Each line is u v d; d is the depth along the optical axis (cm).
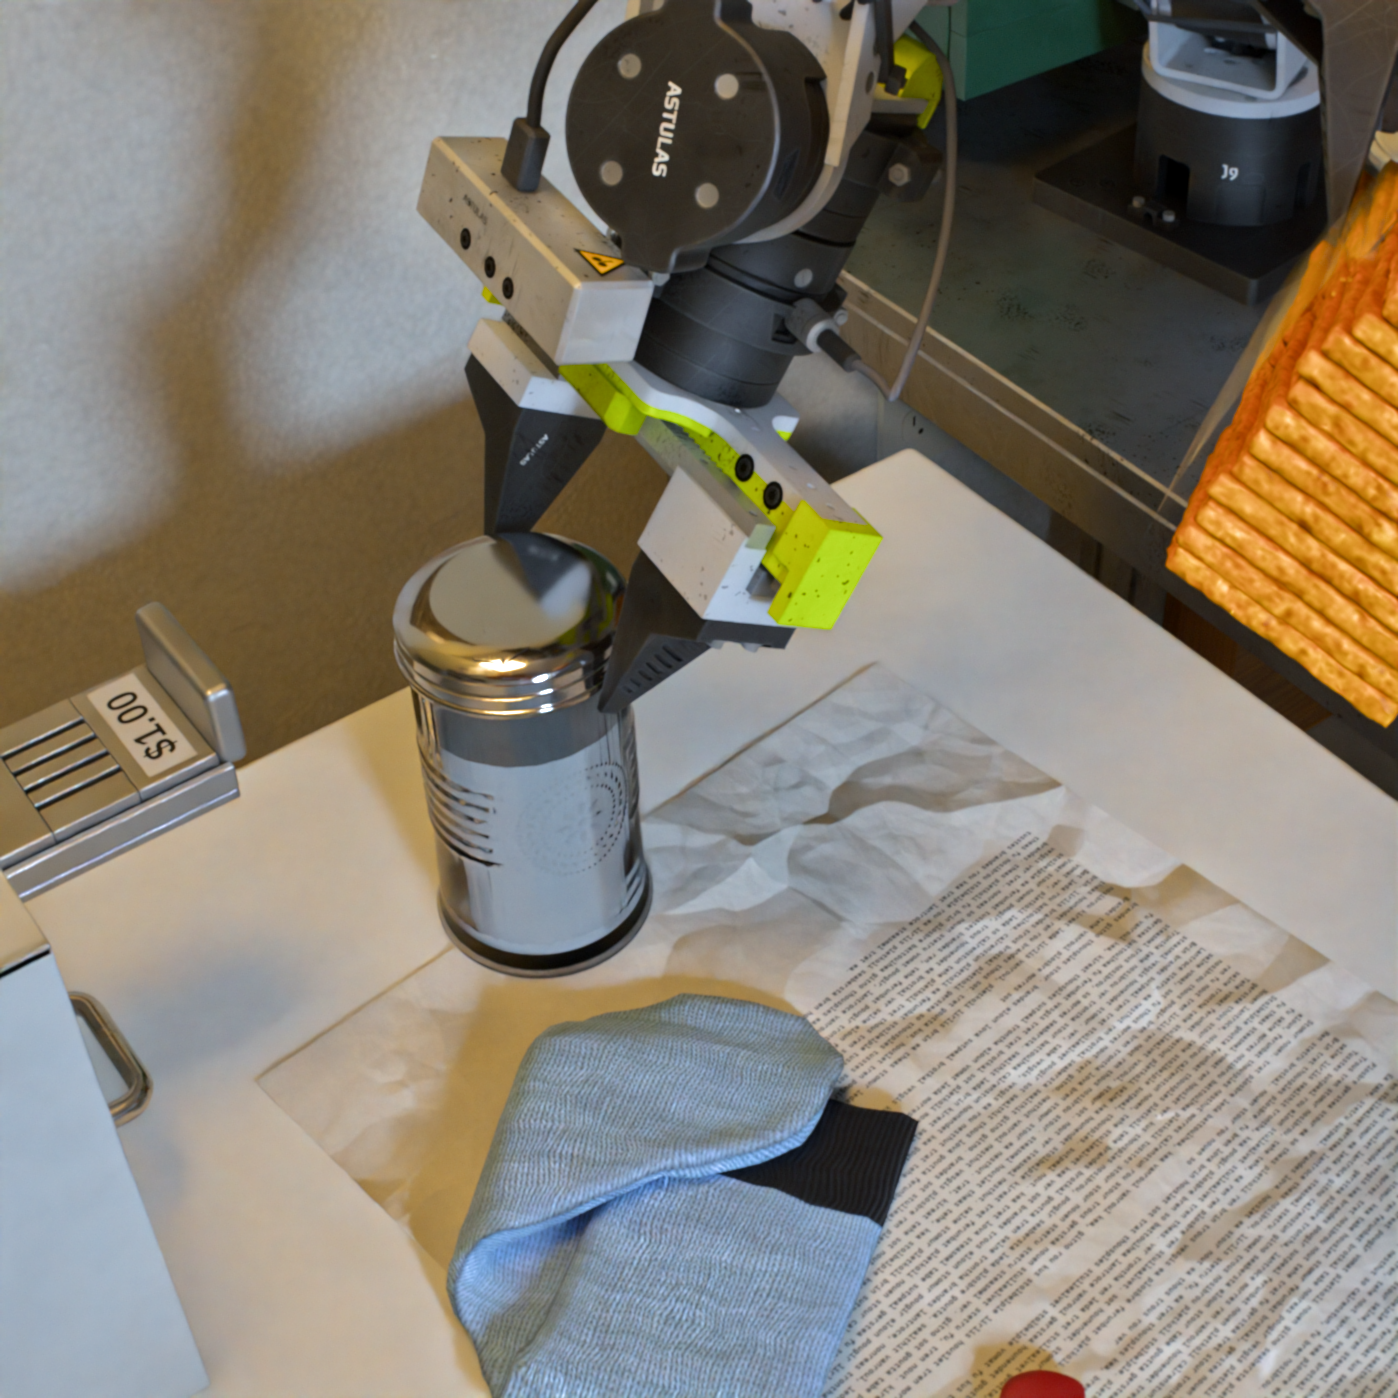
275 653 131.5
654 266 57.7
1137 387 100.4
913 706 86.2
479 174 61.5
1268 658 93.8
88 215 108.1
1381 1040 73.1
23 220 106.0
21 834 62.6
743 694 87.2
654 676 68.4
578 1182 67.1
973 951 76.9
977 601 90.8
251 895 80.3
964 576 92.0
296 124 112.5
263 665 131.5
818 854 80.6
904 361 61.5
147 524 120.8
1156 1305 66.0
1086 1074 72.7
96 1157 56.8
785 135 55.6
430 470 131.0
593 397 65.7
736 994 75.9
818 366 146.1
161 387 116.4
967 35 107.0
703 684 87.8
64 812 63.2
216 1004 76.6
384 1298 67.5
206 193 111.5
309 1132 72.2
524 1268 67.1
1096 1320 65.8
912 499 96.0
